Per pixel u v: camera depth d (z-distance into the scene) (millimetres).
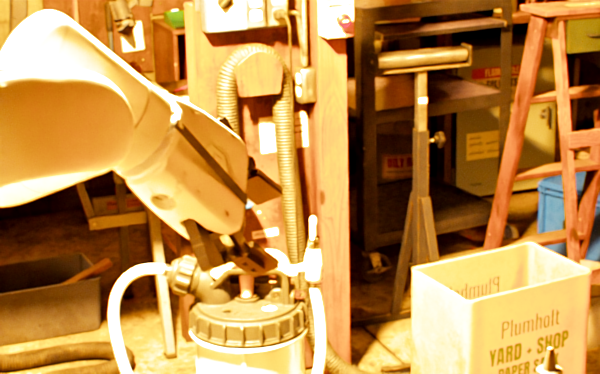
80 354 3936
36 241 5138
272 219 3665
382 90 4731
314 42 3496
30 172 779
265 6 3413
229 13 3381
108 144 831
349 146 5960
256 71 3410
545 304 3150
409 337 4078
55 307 4112
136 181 979
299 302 2816
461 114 5320
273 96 3495
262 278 2867
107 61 925
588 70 6342
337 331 3744
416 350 3304
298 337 2762
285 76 3473
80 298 4139
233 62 3415
